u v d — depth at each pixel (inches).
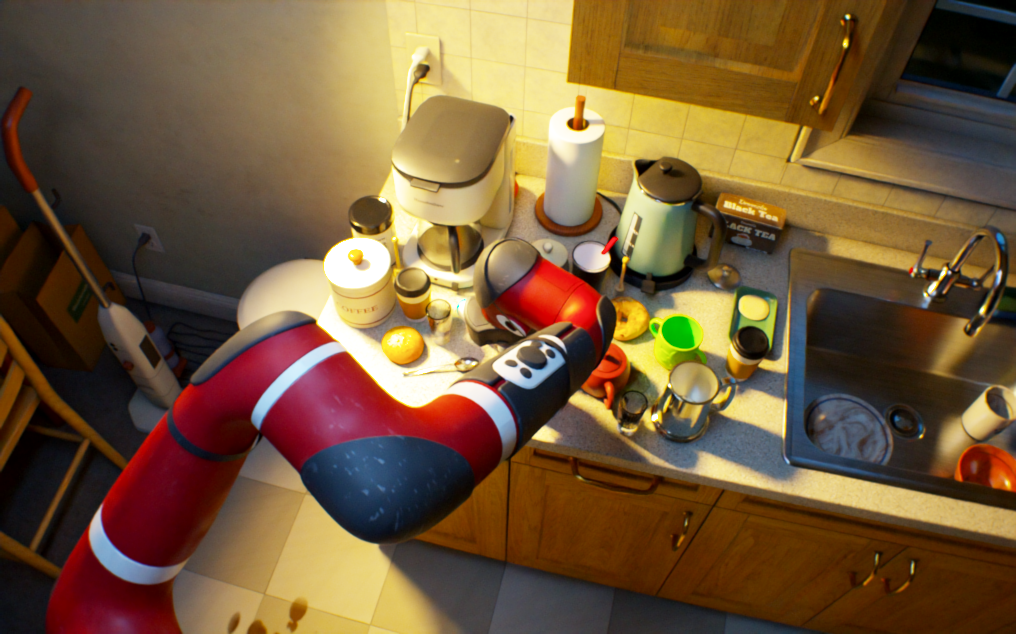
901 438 58.65
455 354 54.41
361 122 66.13
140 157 77.35
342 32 58.77
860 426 59.12
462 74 59.03
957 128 54.70
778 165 58.46
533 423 29.24
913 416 59.91
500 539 71.94
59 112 74.57
